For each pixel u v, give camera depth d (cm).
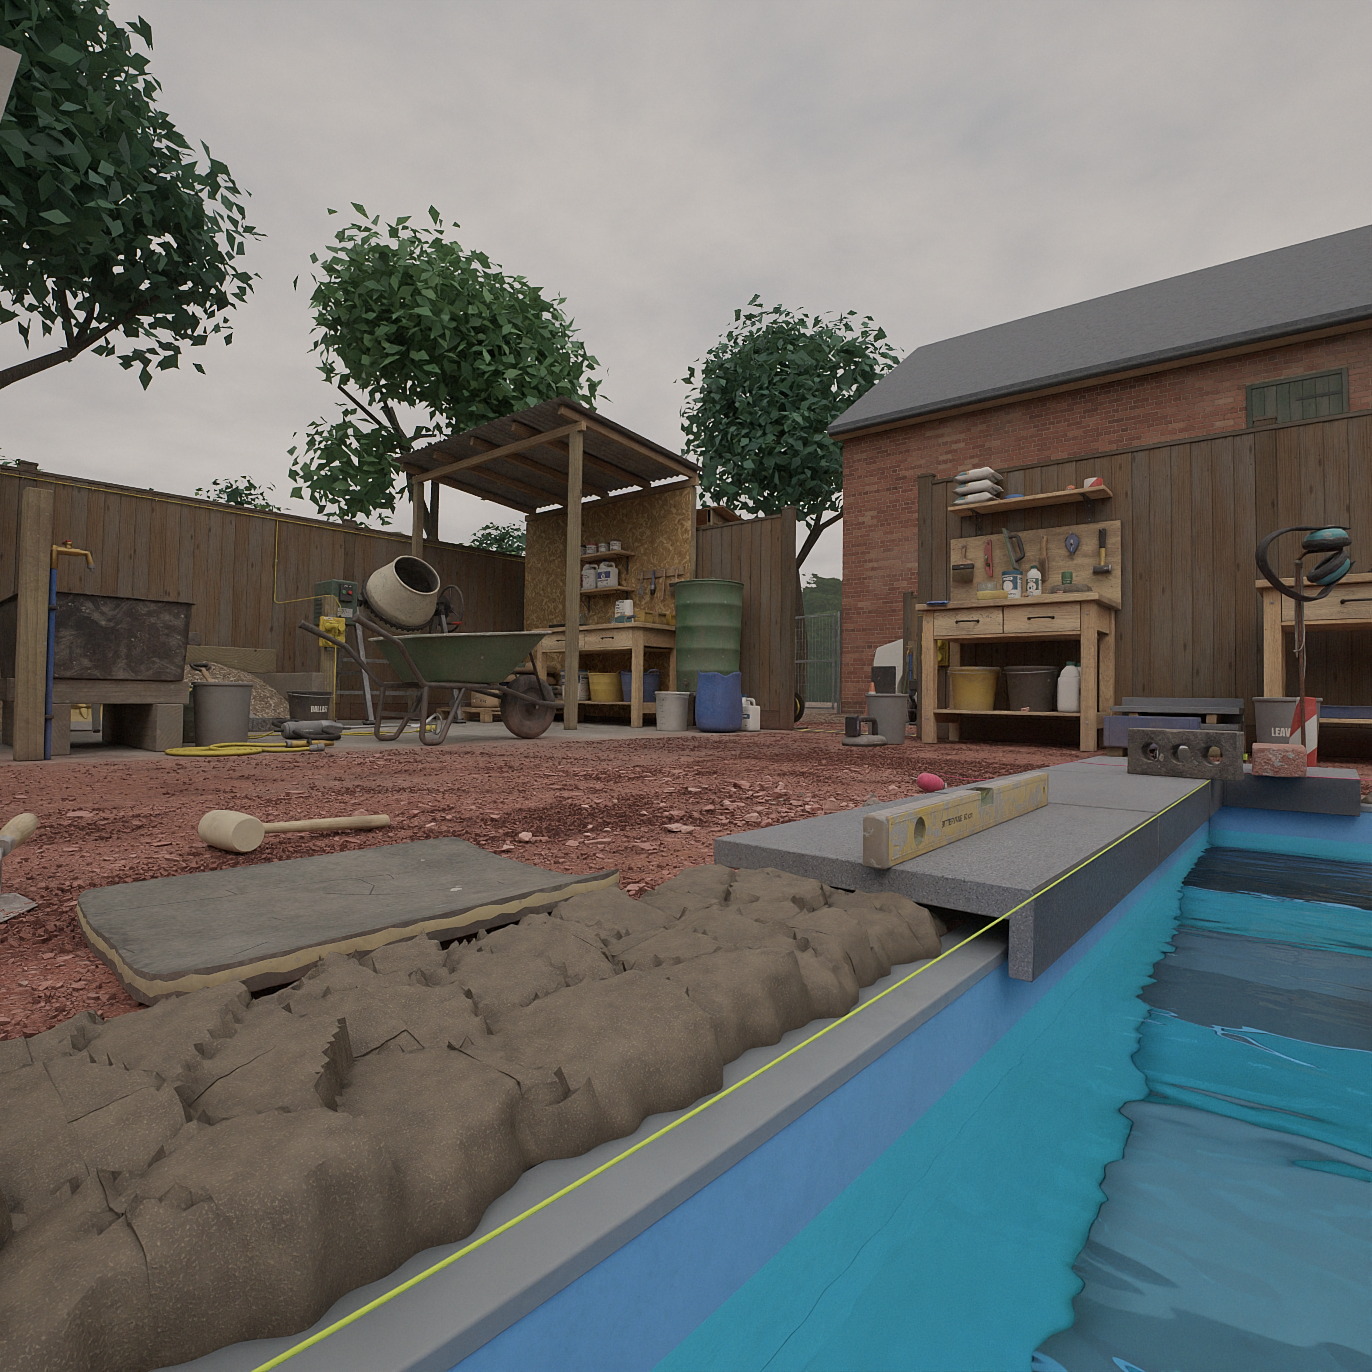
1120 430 1114.0
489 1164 32.9
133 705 341.6
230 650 608.1
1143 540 452.7
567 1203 32.6
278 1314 24.9
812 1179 43.4
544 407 590.0
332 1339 25.0
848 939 59.0
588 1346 30.4
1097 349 1170.4
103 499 564.1
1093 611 418.1
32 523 268.4
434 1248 29.6
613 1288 31.5
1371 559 383.2
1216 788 167.2
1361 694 385.0
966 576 513.1
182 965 62.6
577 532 592.5
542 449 679.5
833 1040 49.1
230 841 122.5
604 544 744.2
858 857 78.1
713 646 616.6
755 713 605.1
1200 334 1046.6
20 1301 22.6
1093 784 148.4
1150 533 450.6
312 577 685.0
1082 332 1287.1
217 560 625.1
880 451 1363.9
